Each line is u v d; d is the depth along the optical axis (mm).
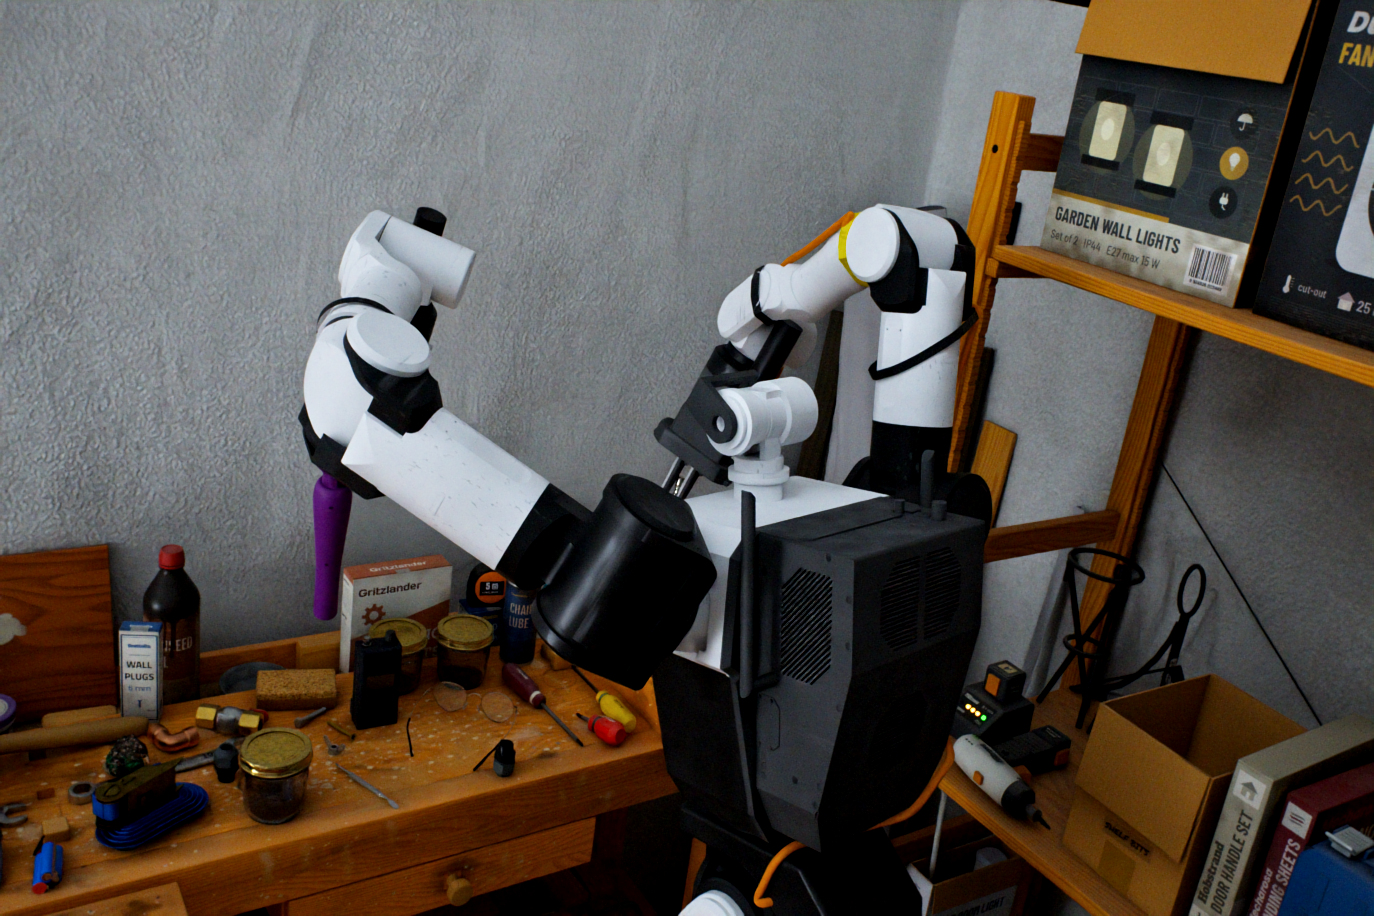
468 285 1920
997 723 1820
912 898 1226
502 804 1654
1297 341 1272
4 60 1485
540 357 2037
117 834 1425
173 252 1664
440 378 1951
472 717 1788
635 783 1781
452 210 1863
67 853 1413
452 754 1697
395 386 1052
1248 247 1379
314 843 1508
